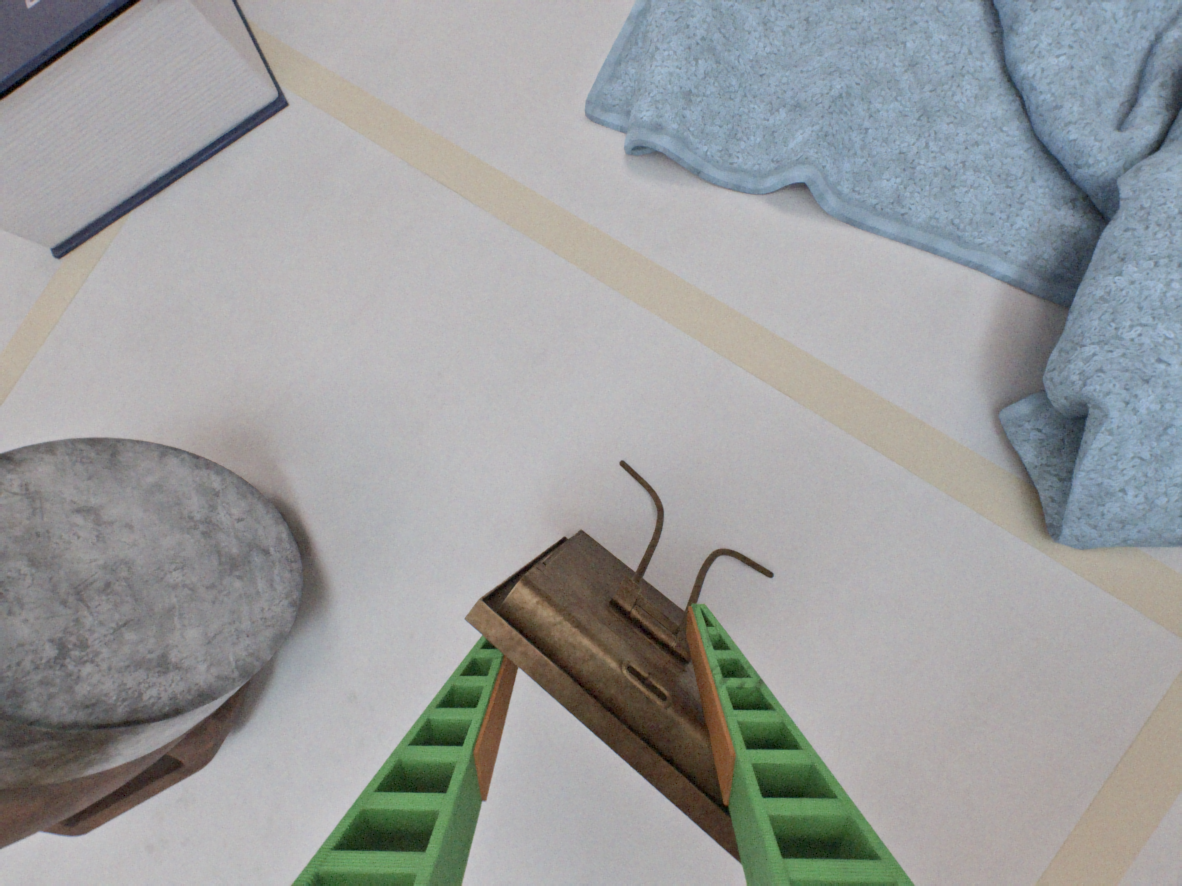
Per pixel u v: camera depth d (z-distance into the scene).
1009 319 0.178
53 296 0.244
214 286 0.230
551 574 0.115
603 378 0.198
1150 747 0.160
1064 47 0.165
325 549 0.210
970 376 0.178
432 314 0.212
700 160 0.192
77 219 0.236
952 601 0.172
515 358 0.205
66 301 0.242
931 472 0.177
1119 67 0.168
